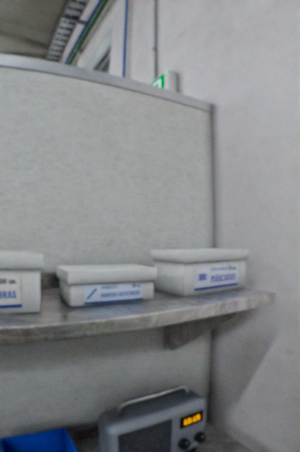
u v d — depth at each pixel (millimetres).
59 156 686
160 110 830
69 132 698
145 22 1350
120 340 755
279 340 687
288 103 667
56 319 401
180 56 1080
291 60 645
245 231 807
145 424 558
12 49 3584
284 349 671
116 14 1723
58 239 683
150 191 808
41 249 663
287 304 675
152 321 455
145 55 1341
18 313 420
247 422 750
